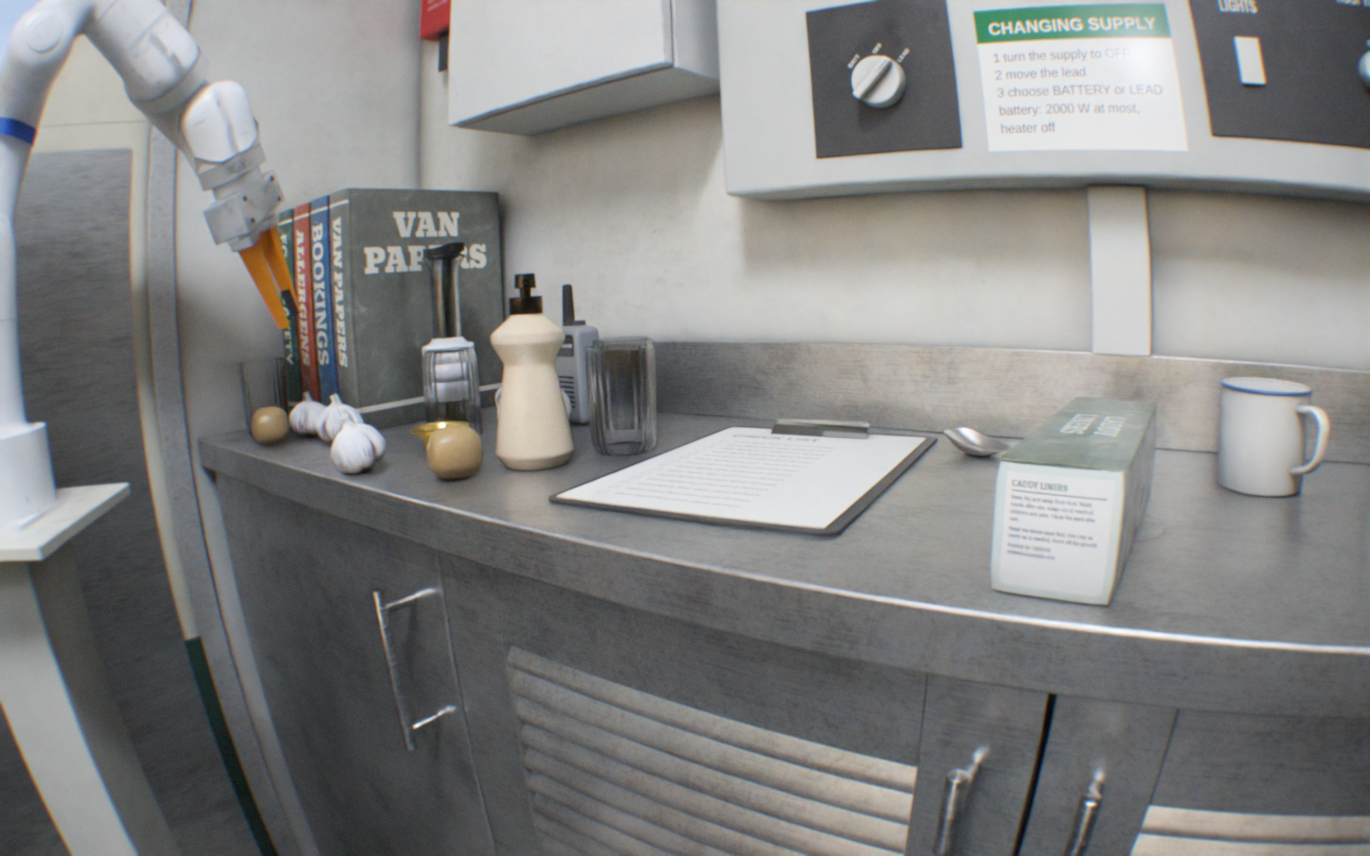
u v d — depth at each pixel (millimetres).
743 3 744
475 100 906
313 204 924
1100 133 567
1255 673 265
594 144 998
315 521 763
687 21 762
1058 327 701
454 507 575
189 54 562
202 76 588
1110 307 631
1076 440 392
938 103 648
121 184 794
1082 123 575
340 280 900
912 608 368
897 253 789
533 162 1067
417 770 739
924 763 396
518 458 682
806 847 458
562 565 508
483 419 989
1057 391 700
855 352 823
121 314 822
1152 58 521
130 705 824
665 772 520
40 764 456
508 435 686
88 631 542
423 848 785
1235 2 456
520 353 674
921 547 446
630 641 512
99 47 501
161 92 561
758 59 748
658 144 940
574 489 602
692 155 914
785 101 740
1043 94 590
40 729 456
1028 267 709
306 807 1029
